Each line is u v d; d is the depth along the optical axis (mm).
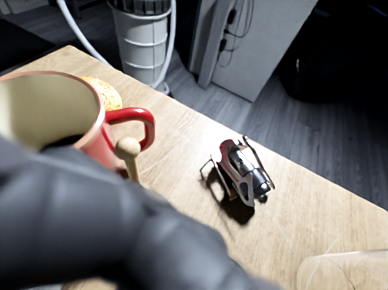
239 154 194
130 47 863
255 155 197
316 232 194
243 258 167
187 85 1401
